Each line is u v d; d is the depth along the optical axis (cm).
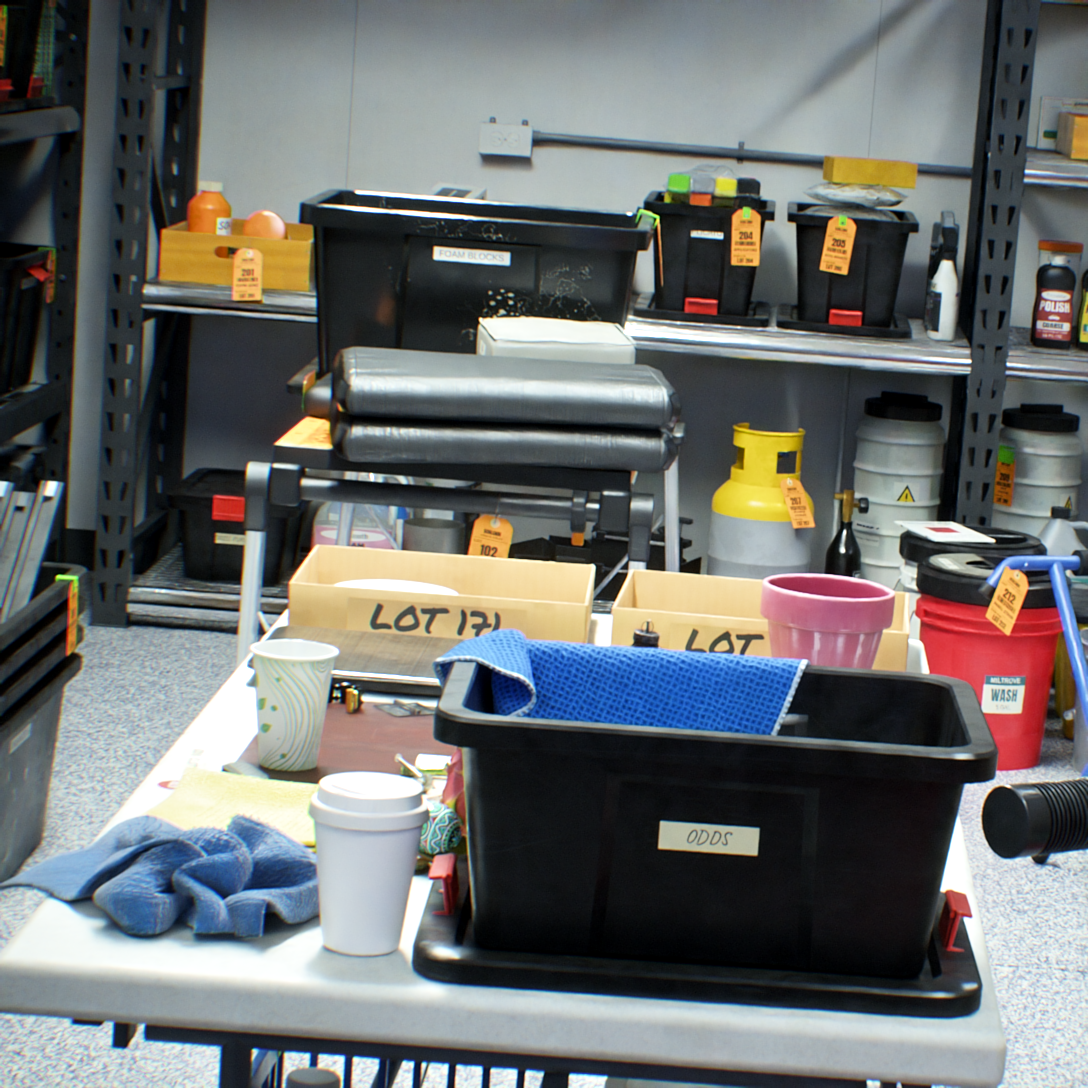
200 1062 430.9
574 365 507.0
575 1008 233.8
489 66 746.5
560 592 377.7
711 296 701.8
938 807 237.1
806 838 237.8
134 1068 426.5
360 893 238.7
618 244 544.5
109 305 692.6
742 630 352.5
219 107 748.0
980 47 745.8
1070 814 154.6
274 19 744.7
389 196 584.8
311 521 764.3
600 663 258.9
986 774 235.3
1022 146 687.1
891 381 758.8
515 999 233.9
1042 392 759.3
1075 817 154.8
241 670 334.6
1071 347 714.3
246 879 245.6
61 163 737.6
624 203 751.8
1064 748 662.0
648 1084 357.1
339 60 746.2
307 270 695.1
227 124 748.7
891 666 352.7
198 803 273.4
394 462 486.6
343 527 619.0
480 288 549.1
